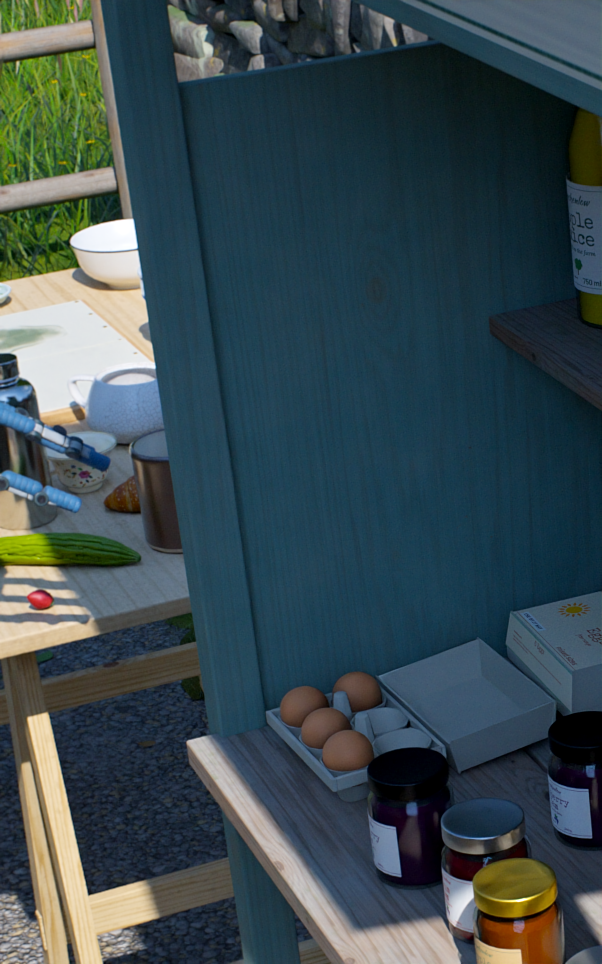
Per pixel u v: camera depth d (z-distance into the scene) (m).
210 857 3.878
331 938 2.023
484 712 2.334
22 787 3.162
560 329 2.275
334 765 2.197
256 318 2.233
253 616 2.334
